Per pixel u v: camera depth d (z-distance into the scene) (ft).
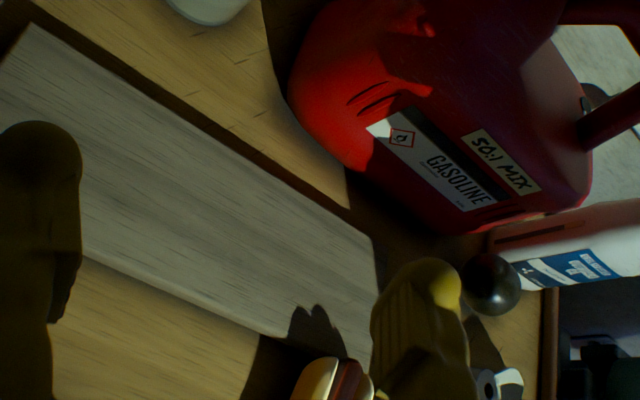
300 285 1.379
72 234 0.362
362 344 1.470
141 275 1.122
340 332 1.429
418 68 1.260
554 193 1.512
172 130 1.243
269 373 1.321
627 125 1.501
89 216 1.069
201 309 1.244
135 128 1.183
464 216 1.738
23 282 0.318
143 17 1.336
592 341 3.659
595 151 2.190
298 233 1.418
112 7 1.286
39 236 0.349
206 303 1.202
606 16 1.243
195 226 1.221
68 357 1.034
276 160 1.509
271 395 1.310
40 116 1.054
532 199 1.553
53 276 0.344
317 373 1.254
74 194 0.395
